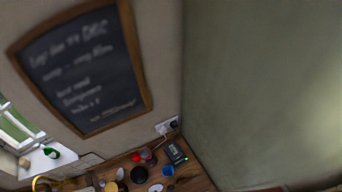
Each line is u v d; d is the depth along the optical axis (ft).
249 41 0.650
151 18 1.029
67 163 1.672
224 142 1.388
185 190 2.210
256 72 0.701
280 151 0.678
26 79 0.651
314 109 0.400
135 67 1.258
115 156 2.474
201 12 0.889
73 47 0.814
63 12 0.567
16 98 0.683
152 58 1.355
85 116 1.358
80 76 1.020
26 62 0.595
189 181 2.330
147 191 2.200
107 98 1.369
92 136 1.613
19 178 1.152
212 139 1.651
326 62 0.281
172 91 1.913
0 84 0.475
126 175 2.405
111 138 1.971
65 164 1.655
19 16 0.353
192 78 1.519
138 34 1.086
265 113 0.740
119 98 1.463
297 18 0.328
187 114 2.166
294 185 3.176
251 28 0.593
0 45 0.330
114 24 0.883
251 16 0.550
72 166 1.921
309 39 0.322
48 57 0.720
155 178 2.386
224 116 1.216
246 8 0.548
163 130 2.360
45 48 0.659
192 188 2.230
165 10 1.028
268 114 0.718
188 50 1.336
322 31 0.245
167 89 1.829
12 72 0.543
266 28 0.508
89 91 1.181
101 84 1.210
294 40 0.396
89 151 1.912
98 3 0.676
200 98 1.535
